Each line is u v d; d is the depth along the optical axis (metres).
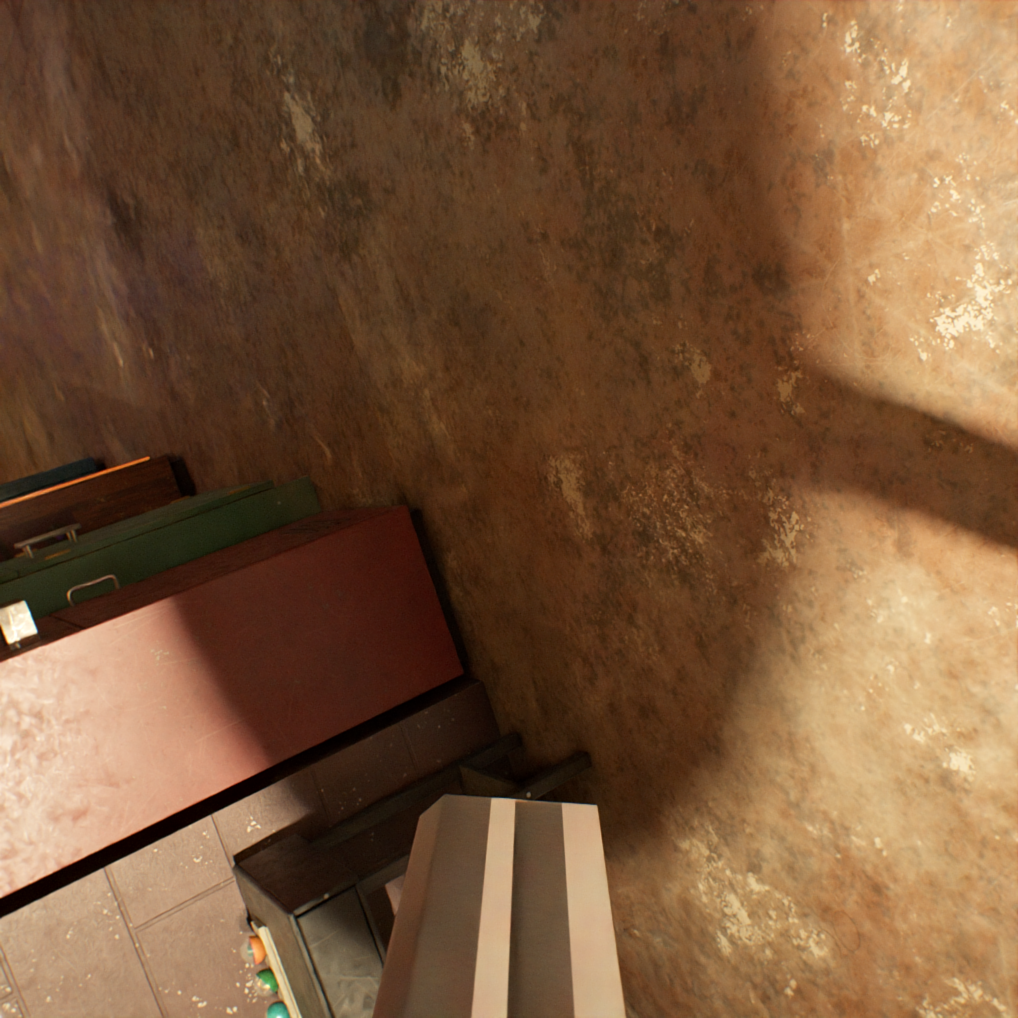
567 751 2.181
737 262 1.355
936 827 1.403
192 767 2.102
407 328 2.132
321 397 2.612
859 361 1.251
